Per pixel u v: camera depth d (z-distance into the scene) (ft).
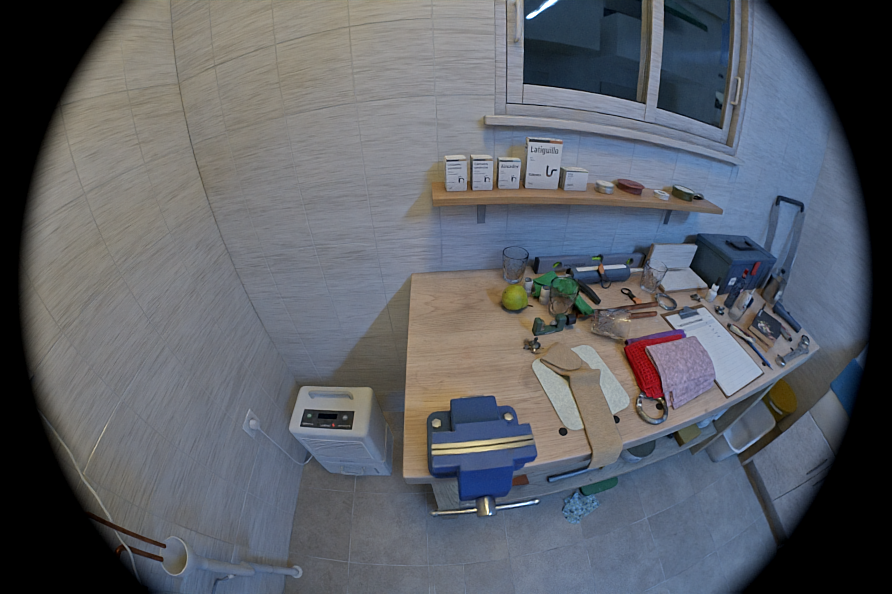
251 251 2.707
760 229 2.854
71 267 0.821
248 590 1.550
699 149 2.125
